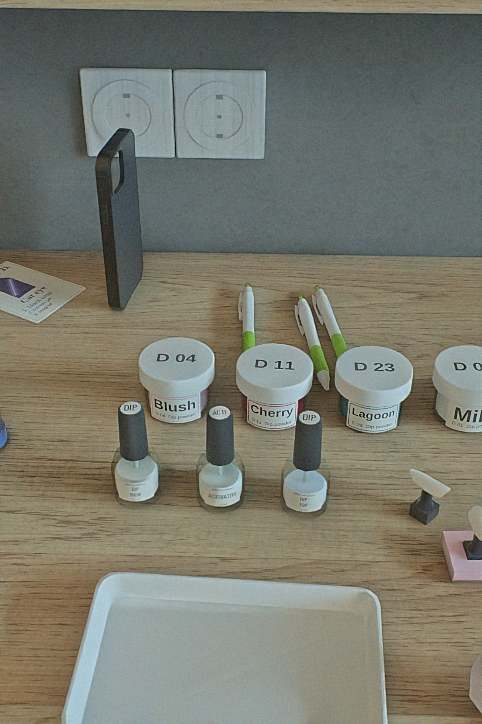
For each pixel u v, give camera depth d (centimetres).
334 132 84.0
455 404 66.6
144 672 50.4
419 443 66.9
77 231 90.8
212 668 50.7
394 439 67.3
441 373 66.5
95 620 52.1
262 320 80.3
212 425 57.3
